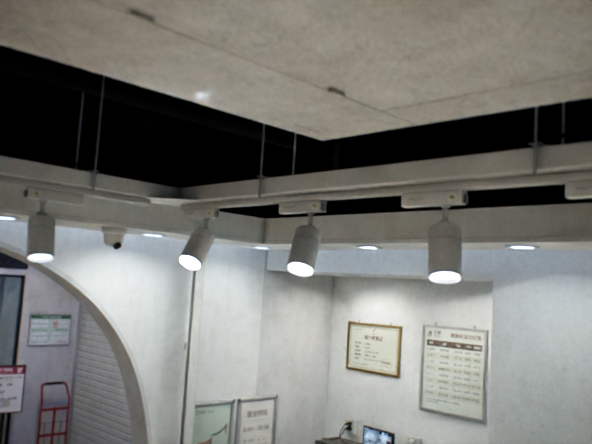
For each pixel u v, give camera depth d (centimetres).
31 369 780.3
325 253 388.9
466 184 166.5
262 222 347.8
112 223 284.9
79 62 117.3
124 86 243.1
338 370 457.5
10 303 802.1
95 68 120.1
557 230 235.7
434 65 107.9
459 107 130.8
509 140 277.1
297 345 442.7
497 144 280.9
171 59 112.7
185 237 332.0
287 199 213.2
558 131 262.3
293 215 365.7
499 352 303.7
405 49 101.6
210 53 108.6
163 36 102.3
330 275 463.6
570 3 82.8
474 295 389.2
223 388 396.5
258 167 380.0
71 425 801.7
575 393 277.3
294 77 118.9
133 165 321.1
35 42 108.4
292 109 139.7
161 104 254.7
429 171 169.6
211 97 134.3
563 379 281.5
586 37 93.0
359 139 337.2
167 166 335.2
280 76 118.3
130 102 247.1
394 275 365.5
